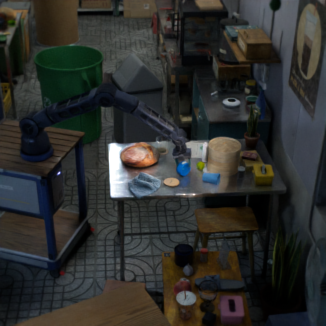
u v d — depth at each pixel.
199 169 3.684
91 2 8.816
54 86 5.148
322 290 2.330
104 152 5.364
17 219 4.202
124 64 5.170
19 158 3.613
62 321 2.269
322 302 2.326
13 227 4.120
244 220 3.774
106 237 4.293
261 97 4.139
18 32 6.640
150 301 2.368
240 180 3.610
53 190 3.659
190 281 3.174
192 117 5.237
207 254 3.370
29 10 7.330
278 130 4.100
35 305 3.694
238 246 4.222
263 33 4.094
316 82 3.287
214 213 3.836
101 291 3.809
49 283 3.868
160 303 3.722
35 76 6.881
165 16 6.232
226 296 2.981
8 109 6.072
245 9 4.994
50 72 5.067
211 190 3.510
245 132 4.250
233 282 3.152
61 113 3.419
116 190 3.498
